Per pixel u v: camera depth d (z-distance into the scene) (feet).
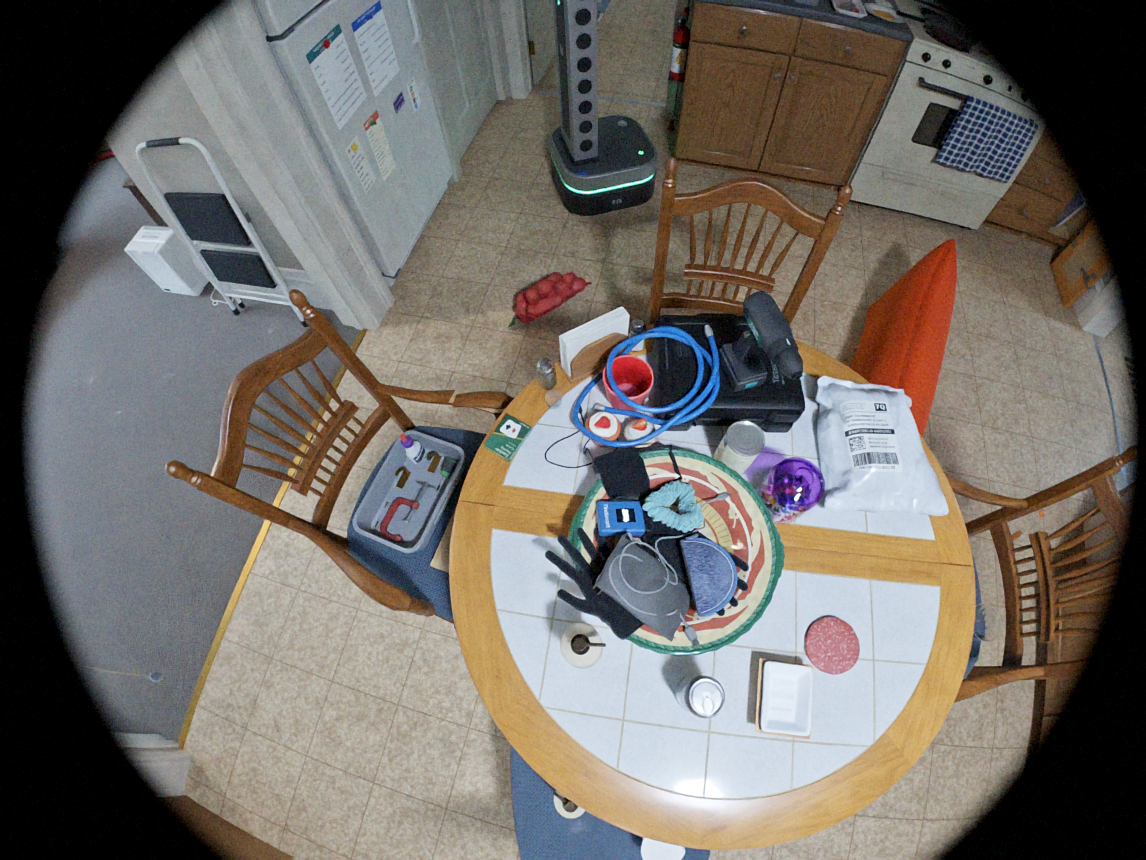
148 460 6.280
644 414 3.362
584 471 3.367
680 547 2.928
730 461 3.132
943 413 6.223
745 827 2.417
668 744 2.629
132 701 4.863
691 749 2.612
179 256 7.011
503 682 2.801
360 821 4.420
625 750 2.623
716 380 3.282
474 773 4.631
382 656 5.148
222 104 3.914
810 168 7.641
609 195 7.573
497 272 7.517
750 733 2.633
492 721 4.848
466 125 8.639
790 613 2.916
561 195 7.982
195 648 5.176
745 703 2.705
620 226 7.879
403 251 7.132
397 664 5.110
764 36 6.034
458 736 4.788
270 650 5.177
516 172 8.582
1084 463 5.809
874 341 5.667
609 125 7.782
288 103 4.415
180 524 5.856
